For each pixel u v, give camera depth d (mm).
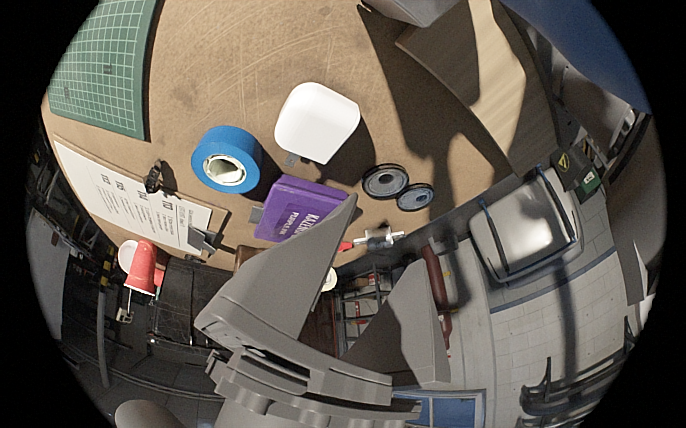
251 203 202
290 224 205
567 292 1041
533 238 1266
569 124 86
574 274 1032
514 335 1388
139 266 238
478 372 1501
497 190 1589
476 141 147
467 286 2157
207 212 200
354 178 182
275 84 101
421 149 155
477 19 53
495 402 1064
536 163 147
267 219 194
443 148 155
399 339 88
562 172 994
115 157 106
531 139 120
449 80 88
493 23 51
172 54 62
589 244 946
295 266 52
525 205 1385
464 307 2079
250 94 103
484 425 917
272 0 56
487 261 1621
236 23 62
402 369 73
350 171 174
